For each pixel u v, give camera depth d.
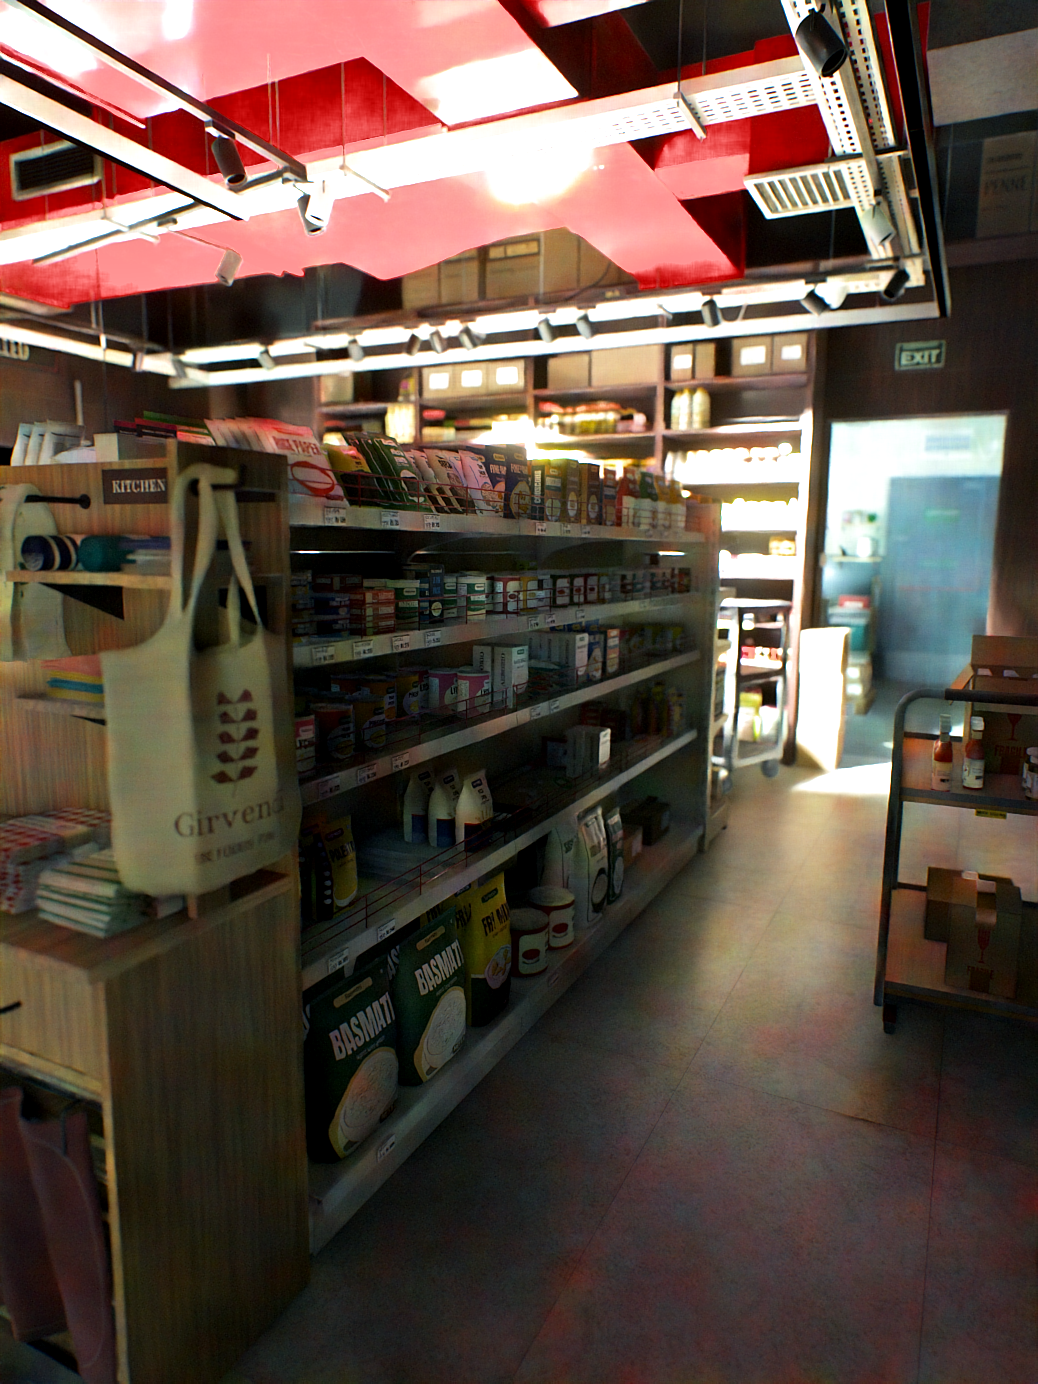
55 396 6.953
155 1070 1.314
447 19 2.725
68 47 3.089
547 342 5.188
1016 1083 2.353
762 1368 1.524
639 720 3.879
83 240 4.148
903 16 2.099
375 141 3.621
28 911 1.384
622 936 3.218
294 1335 1.578
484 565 2.928
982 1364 1.537
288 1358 1.533
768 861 4.012
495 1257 1.756
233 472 1.289
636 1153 2.063
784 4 2.295
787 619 5.286
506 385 6.328
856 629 9.274
